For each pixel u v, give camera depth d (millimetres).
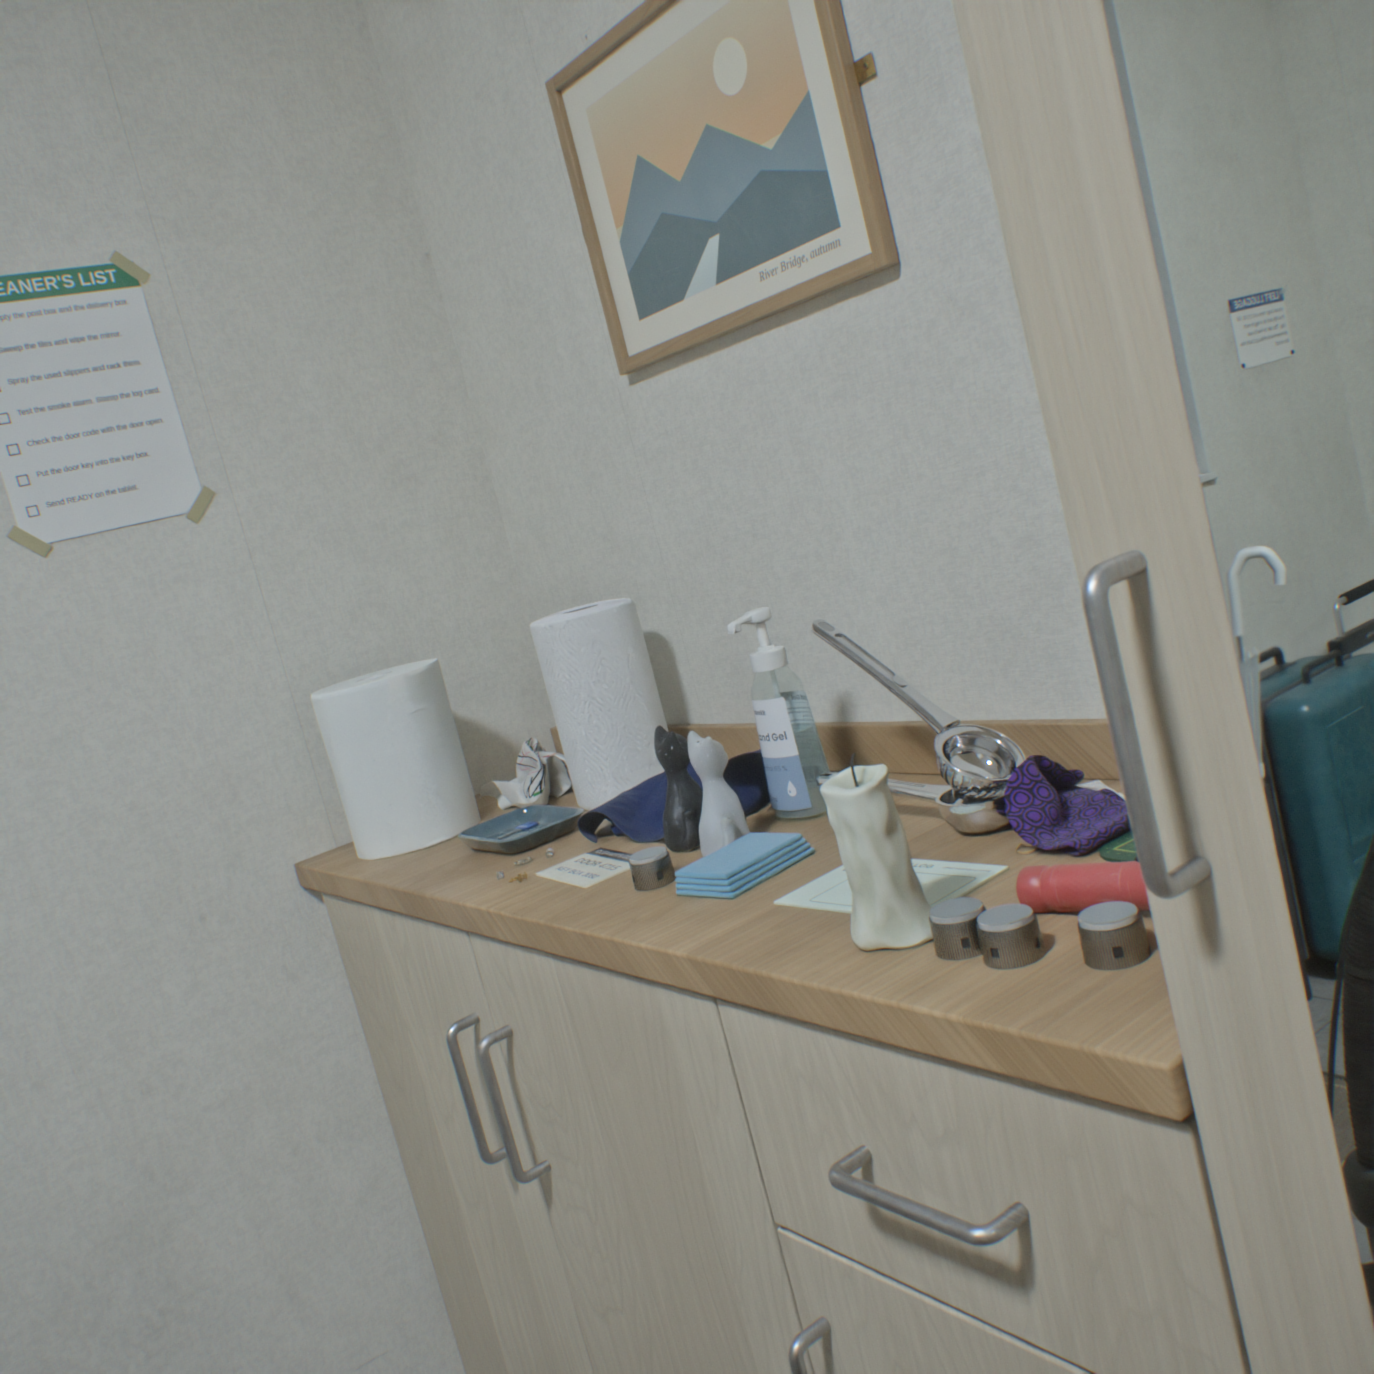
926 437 1206
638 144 1393
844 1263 937
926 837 1105
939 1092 802
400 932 1460
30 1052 1503
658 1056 1070
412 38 1701
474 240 1717
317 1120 1682
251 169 1683
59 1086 1518
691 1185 1086
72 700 1542
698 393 1444
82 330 1562
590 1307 1327
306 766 1692
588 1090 1191
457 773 1598
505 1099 1352
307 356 1714
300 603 1696
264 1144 1644
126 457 1584
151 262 1610
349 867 1568
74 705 1543
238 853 1640
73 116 1567
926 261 1151
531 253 1623
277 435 1688
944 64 1081
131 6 1609
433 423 1808
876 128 1154
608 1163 1200
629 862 1175
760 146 1255
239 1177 1626
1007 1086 752
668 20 1306
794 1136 943
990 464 1157
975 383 1145
